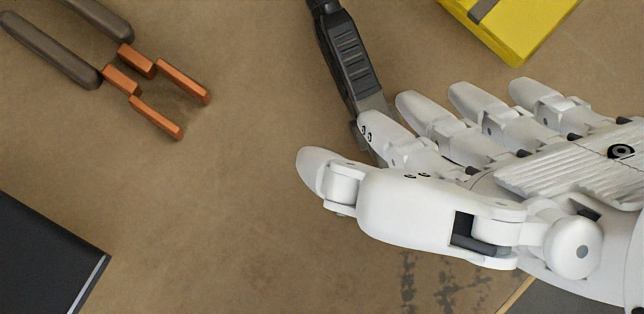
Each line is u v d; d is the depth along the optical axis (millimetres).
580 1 618
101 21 623
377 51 636
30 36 621
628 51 634
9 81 636
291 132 630
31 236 598
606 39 636
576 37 636
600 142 428
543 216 387
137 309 616
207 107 632
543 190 400
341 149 628
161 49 638
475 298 614
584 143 430
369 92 589
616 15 638
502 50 621
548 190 400
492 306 614
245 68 636
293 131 630
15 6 643
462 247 379
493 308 614
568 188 401
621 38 636
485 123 506
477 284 616
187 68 636
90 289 615
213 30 639
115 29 622
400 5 640
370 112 522
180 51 638
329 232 621
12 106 634
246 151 628
